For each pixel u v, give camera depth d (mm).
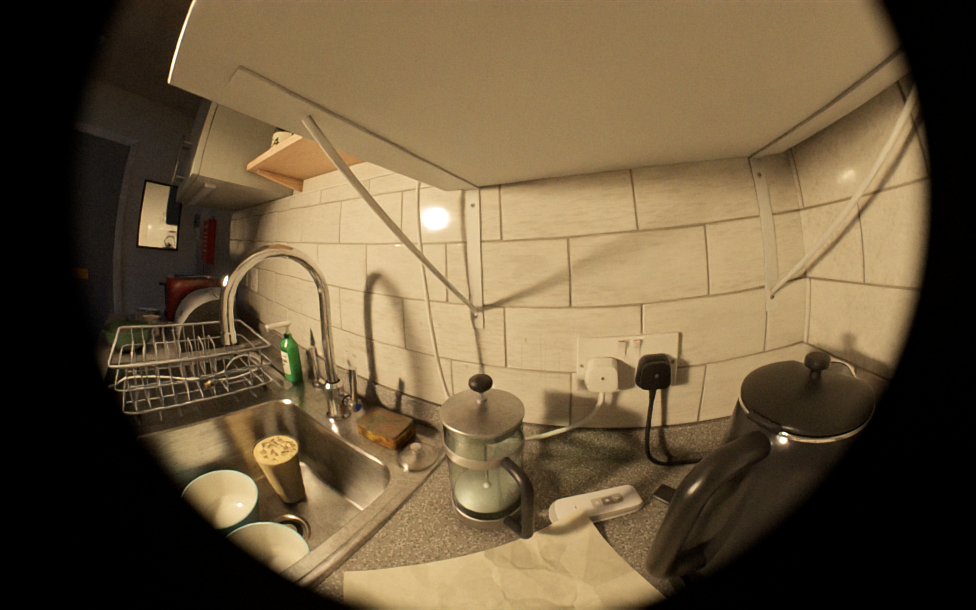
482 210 406
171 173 1239
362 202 510
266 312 636
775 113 150
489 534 145
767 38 80
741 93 135
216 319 471
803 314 195
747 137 208
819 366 77
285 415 330
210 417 196
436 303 407
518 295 362
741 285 249
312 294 537
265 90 114
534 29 105
